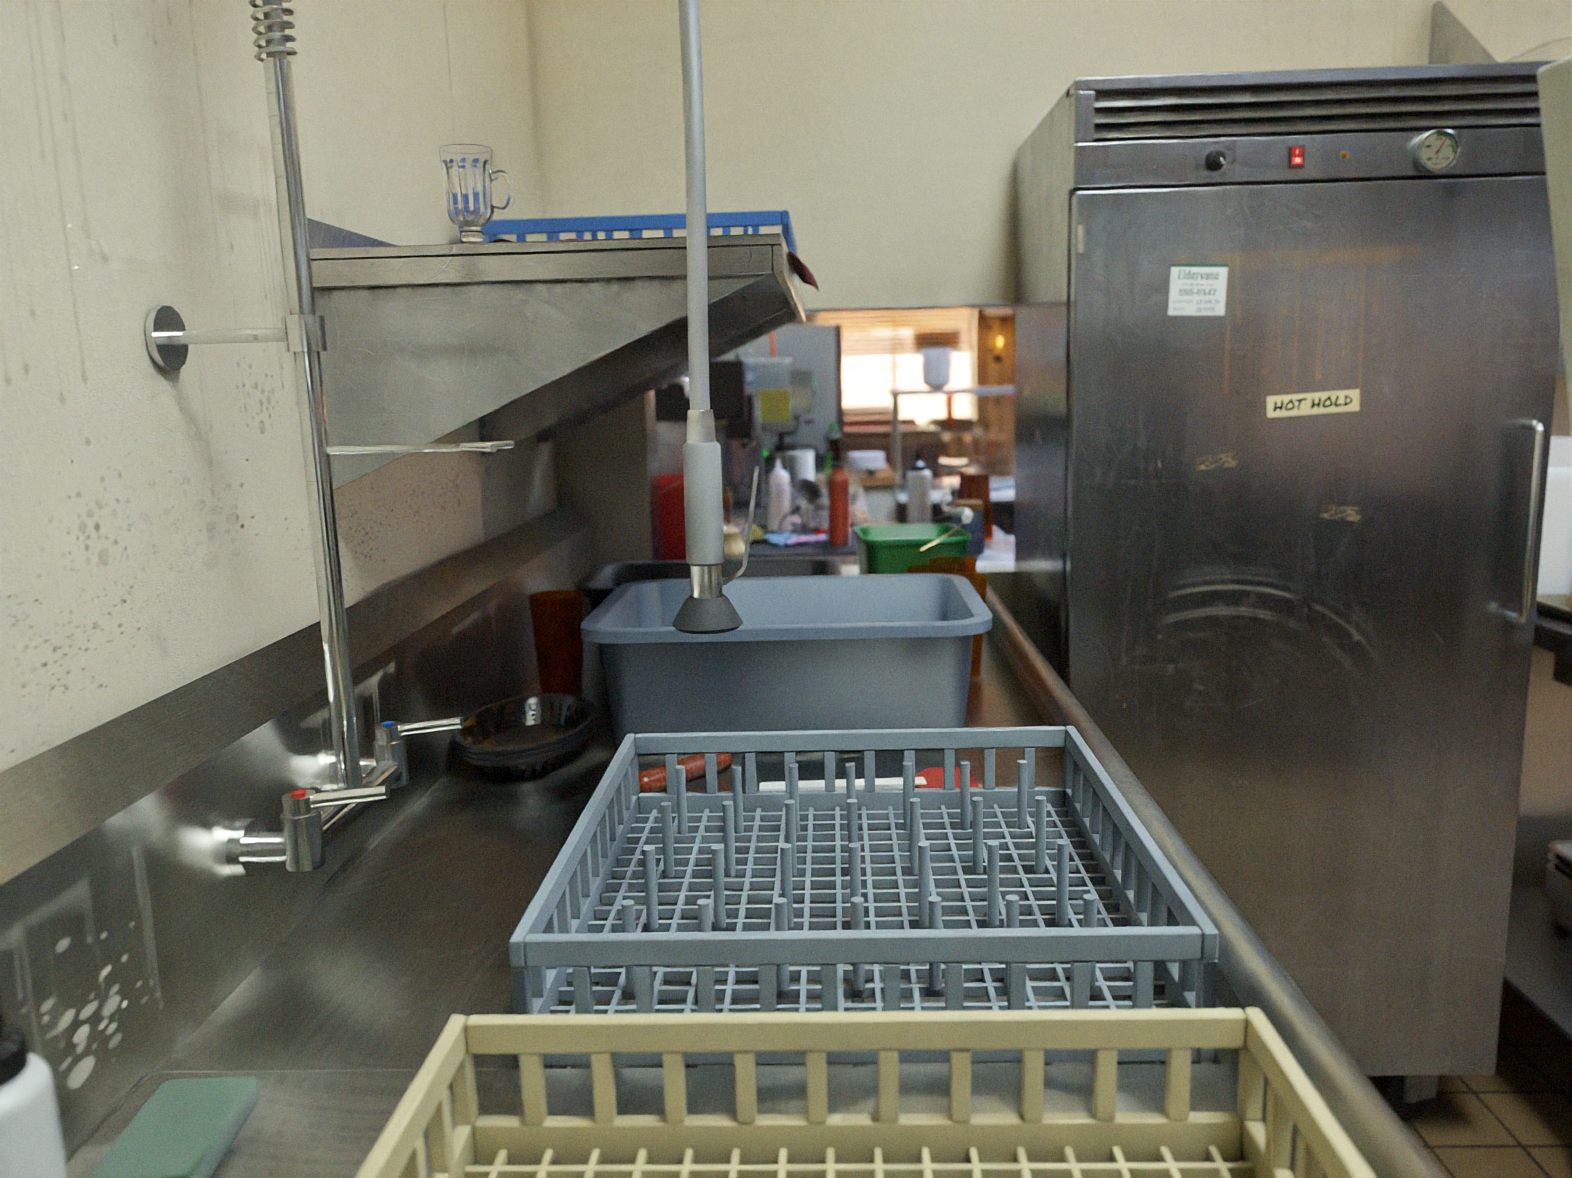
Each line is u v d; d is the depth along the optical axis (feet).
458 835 4.311
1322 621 6.216
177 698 3.240
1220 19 7.512
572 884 3.374
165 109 3.405
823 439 16.305
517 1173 2.390
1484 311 5.905
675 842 4.150
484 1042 2.417
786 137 7.724
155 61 3.359
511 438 6.461
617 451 8.134
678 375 7.600
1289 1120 2.229
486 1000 3.144
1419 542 6.125
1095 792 3.884
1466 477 6.057
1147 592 6.217
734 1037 2.397
